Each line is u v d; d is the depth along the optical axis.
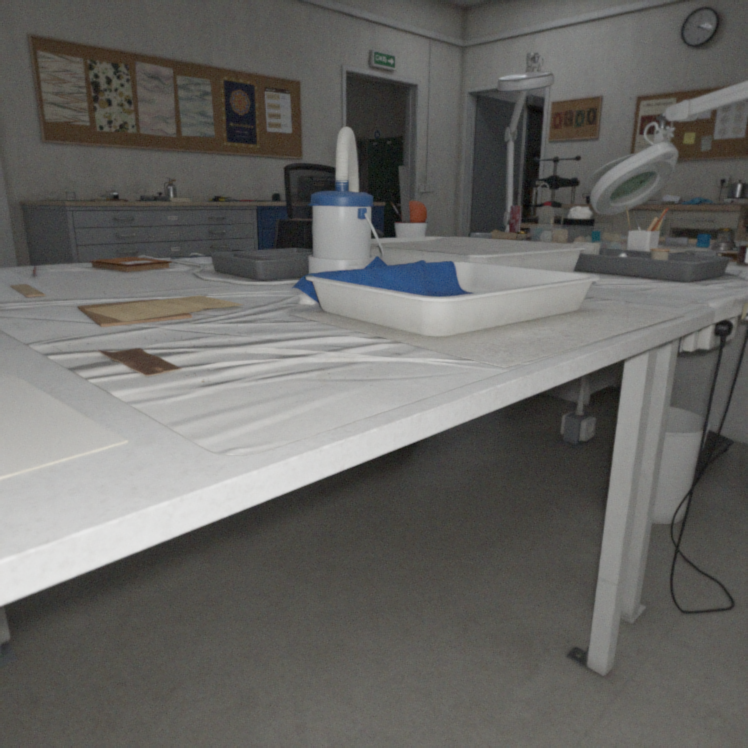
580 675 1.210
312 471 0.428
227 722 1.096
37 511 0.340
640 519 1.301
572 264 1.387
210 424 0.470
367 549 1.641
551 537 1.706
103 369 0.616
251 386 0.567
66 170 4.256
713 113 5.174
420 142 6.662
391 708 1.129
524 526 1.763
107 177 4.456
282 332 0.793
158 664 1.231
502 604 1.422
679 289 1.214
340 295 0.873
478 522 1.783
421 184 6.808
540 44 6.174
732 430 2.405
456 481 2.042
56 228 3.670
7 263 4.054
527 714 1.118
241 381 0.582
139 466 0.398
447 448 2.313
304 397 0.536
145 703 1.136
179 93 4.689
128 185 4.573
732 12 4.951
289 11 5.221
